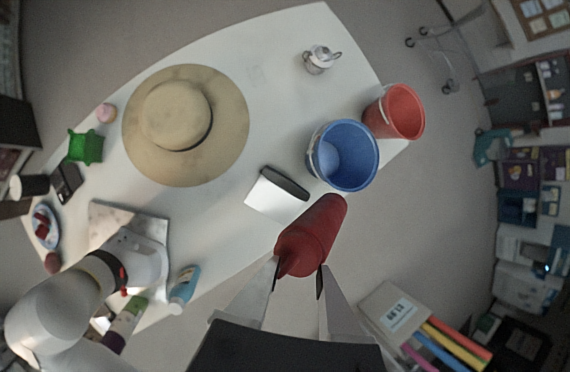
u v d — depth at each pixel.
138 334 1.097
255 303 0.108
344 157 0.562
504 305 2.921
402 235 1.660
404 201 1.624
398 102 0.534
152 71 0.421
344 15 1.317
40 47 0.587
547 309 1.297
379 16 1.416
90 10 0.714
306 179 0.567
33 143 0.673
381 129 0.515
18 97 0.518
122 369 0.176
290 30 0.510
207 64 0.462
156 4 0.910
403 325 1.129
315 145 0.449
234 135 0.495
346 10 1.318
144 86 0.415
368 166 0.468
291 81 0.529
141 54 0.958
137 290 0.445
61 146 0.353
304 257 0.163
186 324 1.208
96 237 0.402
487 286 2.850
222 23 1.083
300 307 1.440
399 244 1.661
